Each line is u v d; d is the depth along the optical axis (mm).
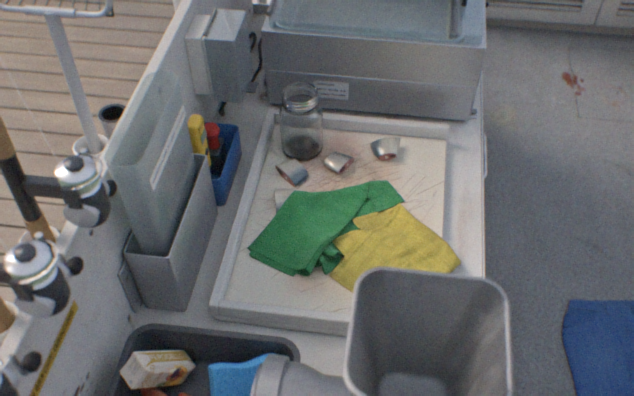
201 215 1051
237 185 1200
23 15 3493
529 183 2463
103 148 941
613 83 2842
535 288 2157
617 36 3066
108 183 799
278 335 998
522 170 2507
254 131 1294
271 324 996
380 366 719
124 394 885
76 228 790
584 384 1921
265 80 1381
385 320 680
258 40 1492
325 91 1284
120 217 913
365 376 654
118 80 3128
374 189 1150
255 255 1066
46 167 2754
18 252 610
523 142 2607
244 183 1204
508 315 600
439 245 1067
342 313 1000
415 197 1152
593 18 2999
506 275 2192
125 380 864
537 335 2044
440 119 1313
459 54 1175
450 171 1220
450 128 1296
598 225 2329
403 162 1209
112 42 3330
